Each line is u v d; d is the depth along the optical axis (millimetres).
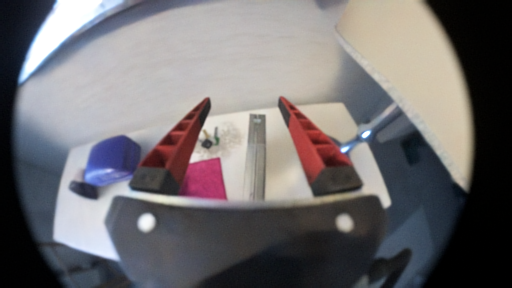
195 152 279
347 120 318
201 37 174
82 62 129
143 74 202
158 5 113
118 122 290
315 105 341
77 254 431
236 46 199
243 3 136
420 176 915
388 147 1130
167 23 140
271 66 247
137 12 110
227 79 261
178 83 244
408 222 707
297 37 192
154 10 117
